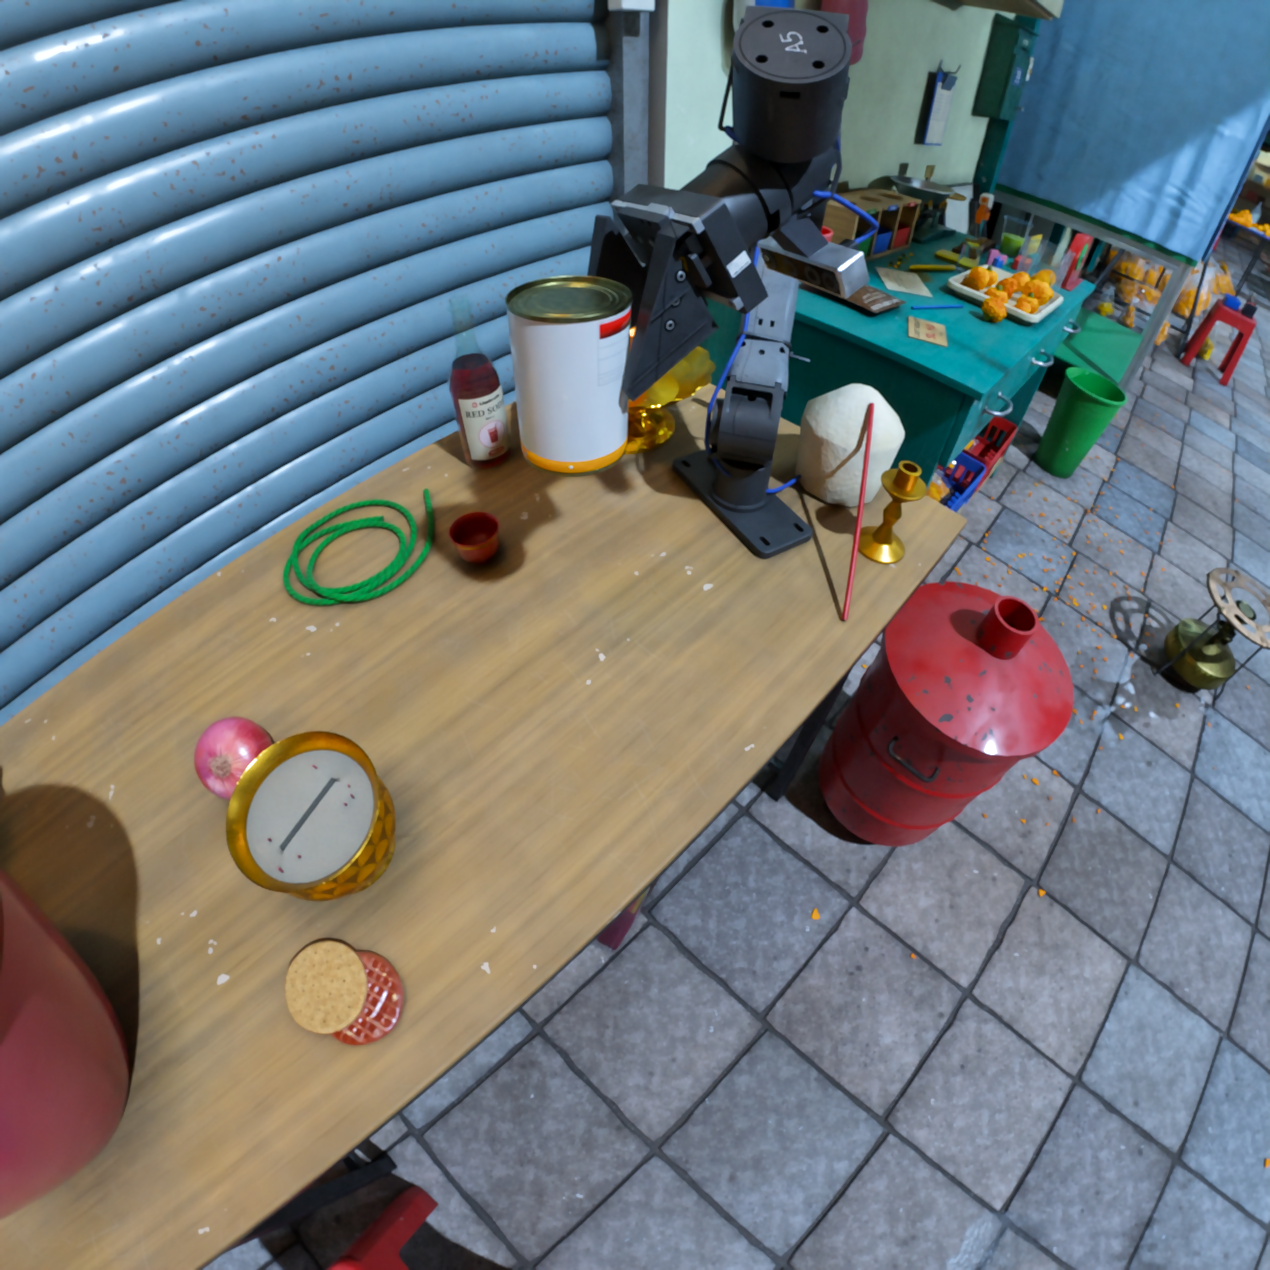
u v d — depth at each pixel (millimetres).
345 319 729
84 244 438
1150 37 1126
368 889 408
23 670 618
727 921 1064
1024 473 1950
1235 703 1315
